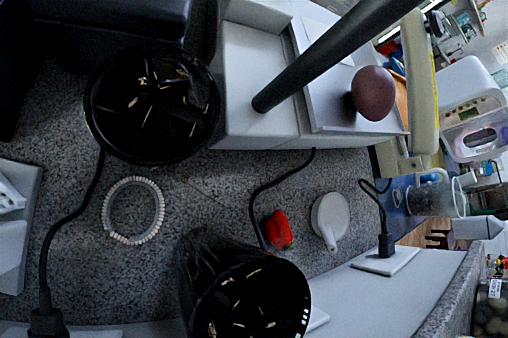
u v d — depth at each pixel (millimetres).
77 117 196
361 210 327
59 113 188
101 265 155
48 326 78
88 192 172
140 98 112
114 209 182
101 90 104
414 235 1783
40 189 154
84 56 177
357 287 191
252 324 88
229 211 234
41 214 146
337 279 222
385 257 237
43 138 172
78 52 169
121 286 154
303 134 214
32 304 107
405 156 377
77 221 161
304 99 234
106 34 153
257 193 251
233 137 187
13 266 88
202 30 321
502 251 1885
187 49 295
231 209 236
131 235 179
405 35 357
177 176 224
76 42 156
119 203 186
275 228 226
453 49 2853
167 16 145
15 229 96
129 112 107
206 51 308
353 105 249
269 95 171
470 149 572
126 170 202
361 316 136
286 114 213
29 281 116
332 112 223
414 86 337
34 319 76
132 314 146
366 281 199
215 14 264
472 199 3426
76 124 194
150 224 192
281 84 154
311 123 202
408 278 176
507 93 2176
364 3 85
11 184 131
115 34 154
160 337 127
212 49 256
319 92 225
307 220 273
